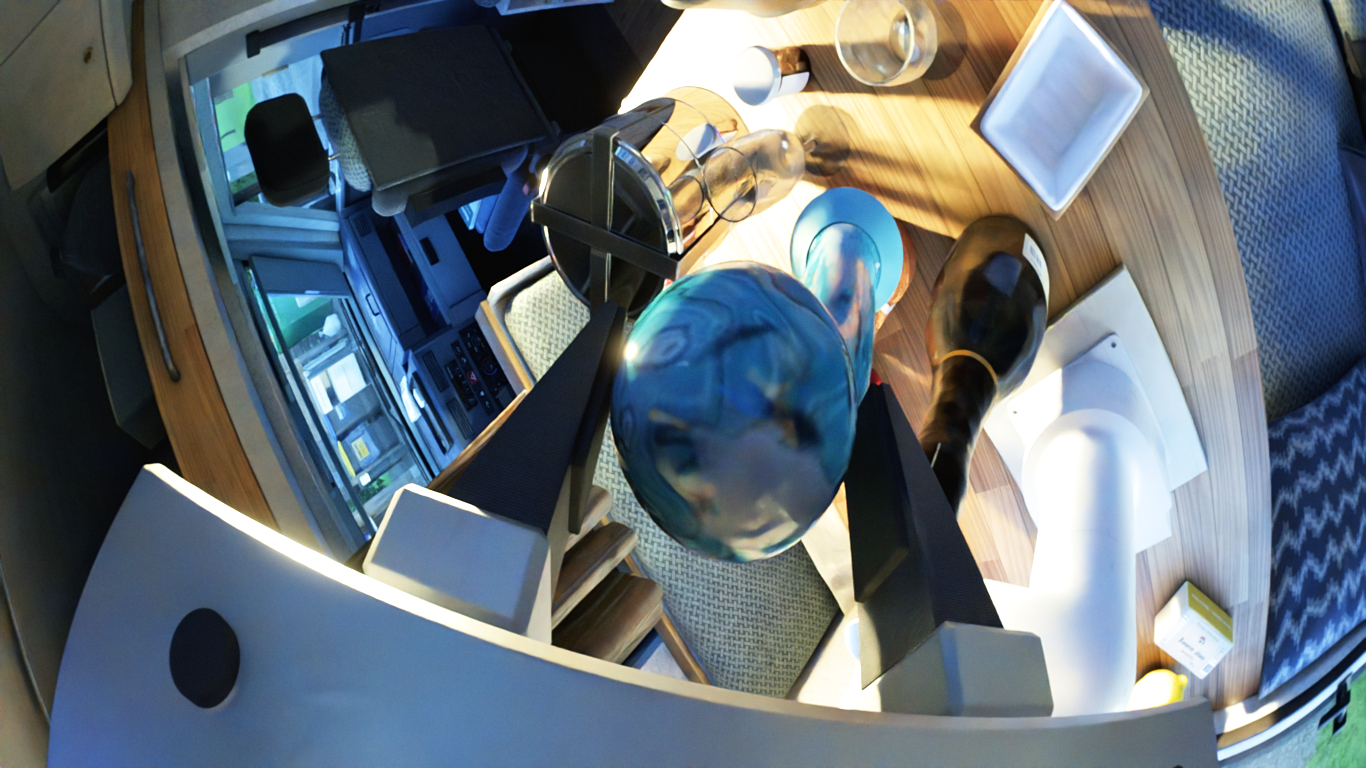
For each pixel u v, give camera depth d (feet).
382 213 3.639
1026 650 0.183
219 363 2.221
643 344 0.237
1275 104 0.771
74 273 2.898
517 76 4.750
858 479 0.300
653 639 3.517
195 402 2.091
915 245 1.483
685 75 1.768
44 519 1.813
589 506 2.681
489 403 6.488
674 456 0.224
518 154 4.450
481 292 7.108
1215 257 0.829
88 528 2.762
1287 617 0.789
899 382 1.722
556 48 5.354
